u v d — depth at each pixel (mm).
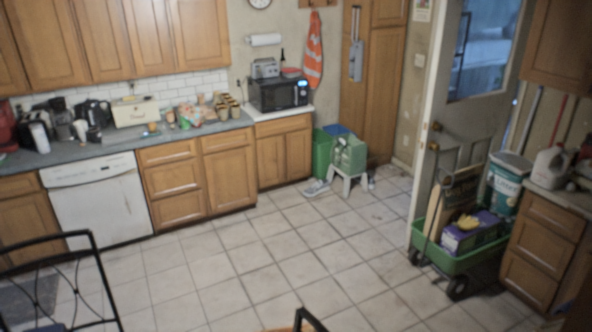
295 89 3258
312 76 3686
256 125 3263
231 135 2972
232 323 2373
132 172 2758
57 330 1515
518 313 2383
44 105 2838
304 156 3646
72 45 2490
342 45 3794
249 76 3398
